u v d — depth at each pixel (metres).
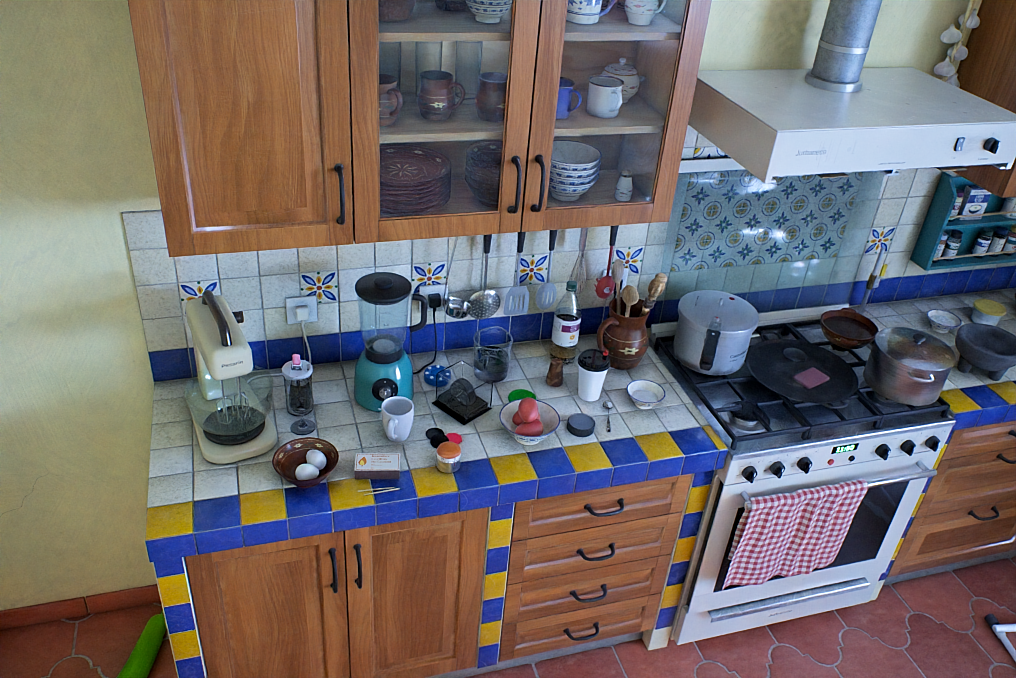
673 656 2.864
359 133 1.878
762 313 2.889
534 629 2.636
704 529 2.594
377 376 2.330
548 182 2.087
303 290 2.412
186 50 1.689
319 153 1.885
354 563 2.238
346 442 2.282
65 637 2.755
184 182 1.825
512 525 2.349
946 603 3.140
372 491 2.142
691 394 2.610
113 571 2.775
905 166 2.200
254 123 1.802
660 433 2.410
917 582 3.215
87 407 2.424
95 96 1.990
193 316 2.157
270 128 1.817
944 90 2.417
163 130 1.755
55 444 2.459
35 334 2.262
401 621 2.422
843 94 2.312
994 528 3.103
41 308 2.228
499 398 2.490
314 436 2.293
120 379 2.406
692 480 2.456
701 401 2.584
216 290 2.334
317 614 2.314
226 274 2.318
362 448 2.273
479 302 2.551
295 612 2.276
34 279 2.181
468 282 2.558
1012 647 2.962
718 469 2.454
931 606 3.124
